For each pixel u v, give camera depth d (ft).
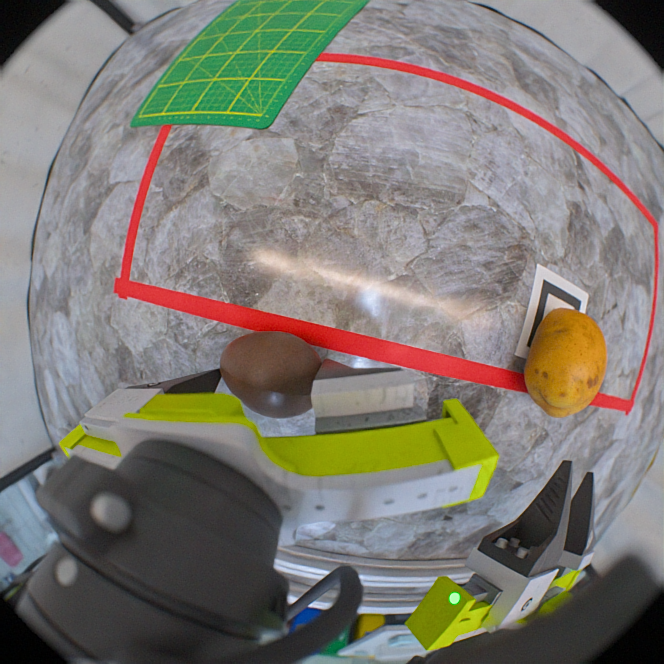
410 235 0.552
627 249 0.450
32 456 0.721
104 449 0.222
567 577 0.187
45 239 0.667
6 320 0.594
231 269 0.603
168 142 0.556
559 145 0.436
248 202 0.572
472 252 0.542
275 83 0.494
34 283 0.718
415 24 0.395
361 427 0.257
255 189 0.565
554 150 0.445
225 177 0.565
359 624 4.248
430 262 0.557
